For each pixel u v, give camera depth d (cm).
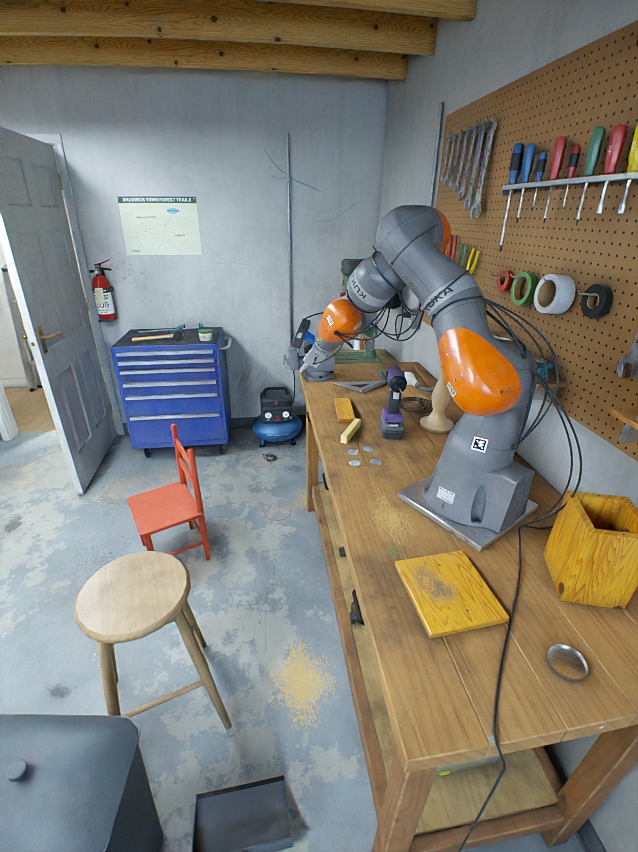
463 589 84.8
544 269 117.9
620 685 68.0
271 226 277.4
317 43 174.7
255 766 130.4
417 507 110.1
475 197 153.0
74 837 71.4
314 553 217.6
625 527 82.6
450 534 102.4
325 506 221.8
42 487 264.4
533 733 61.5
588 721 62.9
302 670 160.2
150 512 196.1
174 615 113.3
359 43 176.6
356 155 264.8
